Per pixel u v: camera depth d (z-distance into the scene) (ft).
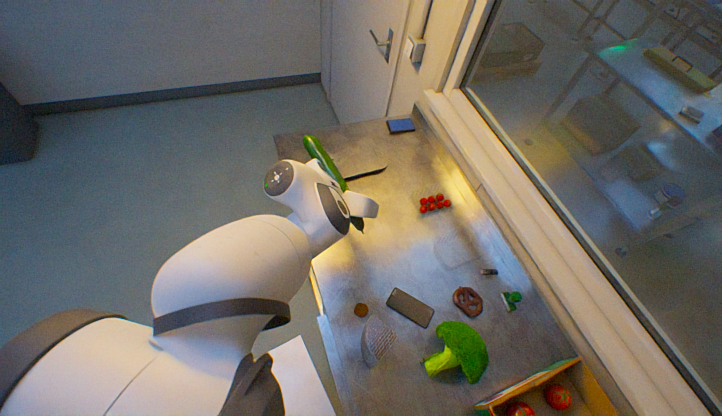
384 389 2.709
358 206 2.374
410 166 4.110
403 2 4.172
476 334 2.691
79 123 7.498
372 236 3.488
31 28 6.153
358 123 4.417
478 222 3.770
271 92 8.921
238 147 7.715
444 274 3.353
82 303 5.453
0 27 5.985
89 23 6.403
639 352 2.475
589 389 2.744
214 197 6.890
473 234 3.670
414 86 4.499
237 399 0.746
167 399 0.706
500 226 3.512
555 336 3.072
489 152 3.510
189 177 7.082
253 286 0.874
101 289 5.611
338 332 2.909
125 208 6.491
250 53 8.019
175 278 0.817
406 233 3.563
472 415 2.688
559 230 2.905
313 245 1.886
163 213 6.538
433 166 4.161
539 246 2.980
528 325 3.171
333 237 1.889
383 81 5.424
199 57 7.668
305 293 6.026
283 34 7.923
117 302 5.531
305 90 9.148
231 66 8.118
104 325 0.819
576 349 2.902
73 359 0.720
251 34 7.658
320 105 8.888
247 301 0.839
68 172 6.768
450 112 3.867
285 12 7.524
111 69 7.214
